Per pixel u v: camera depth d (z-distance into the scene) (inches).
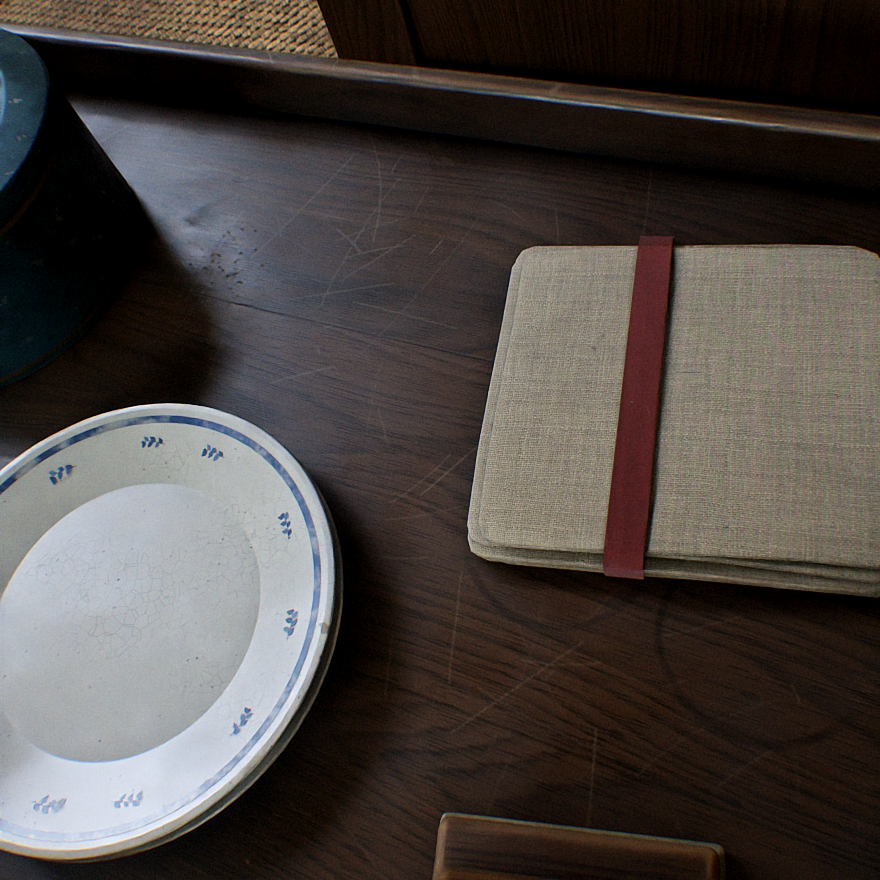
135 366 17.86
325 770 13.42
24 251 16.58
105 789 13.37
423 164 18.77
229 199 19.51
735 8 19.09
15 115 16.44
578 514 13.72
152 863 13.32
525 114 17.54
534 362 15.22
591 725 12.93
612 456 14.06
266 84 19.68
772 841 11.79
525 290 16.01
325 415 16.37
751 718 12.53
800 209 16.28
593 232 17.02
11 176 15.82
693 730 12.61
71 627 14.92
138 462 16.02
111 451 16.13
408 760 13.24
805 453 13.48
